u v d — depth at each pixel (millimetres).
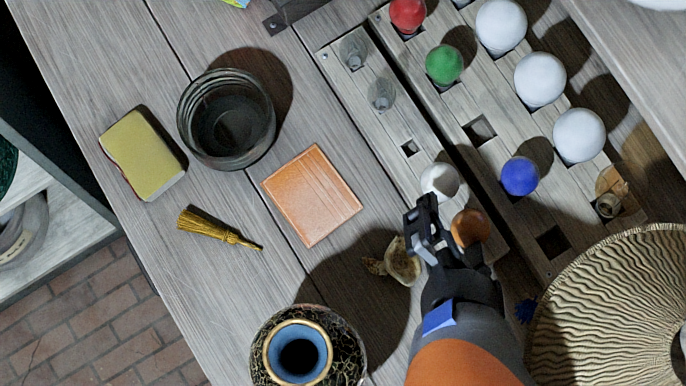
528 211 1181
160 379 2037
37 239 1960
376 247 1213
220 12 1297
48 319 2081
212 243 1226
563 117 1121
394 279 1202
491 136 1228
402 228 1216
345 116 1254
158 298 2078
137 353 2053
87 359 2056
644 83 773
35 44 1304
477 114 1212
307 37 1282
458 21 1242
